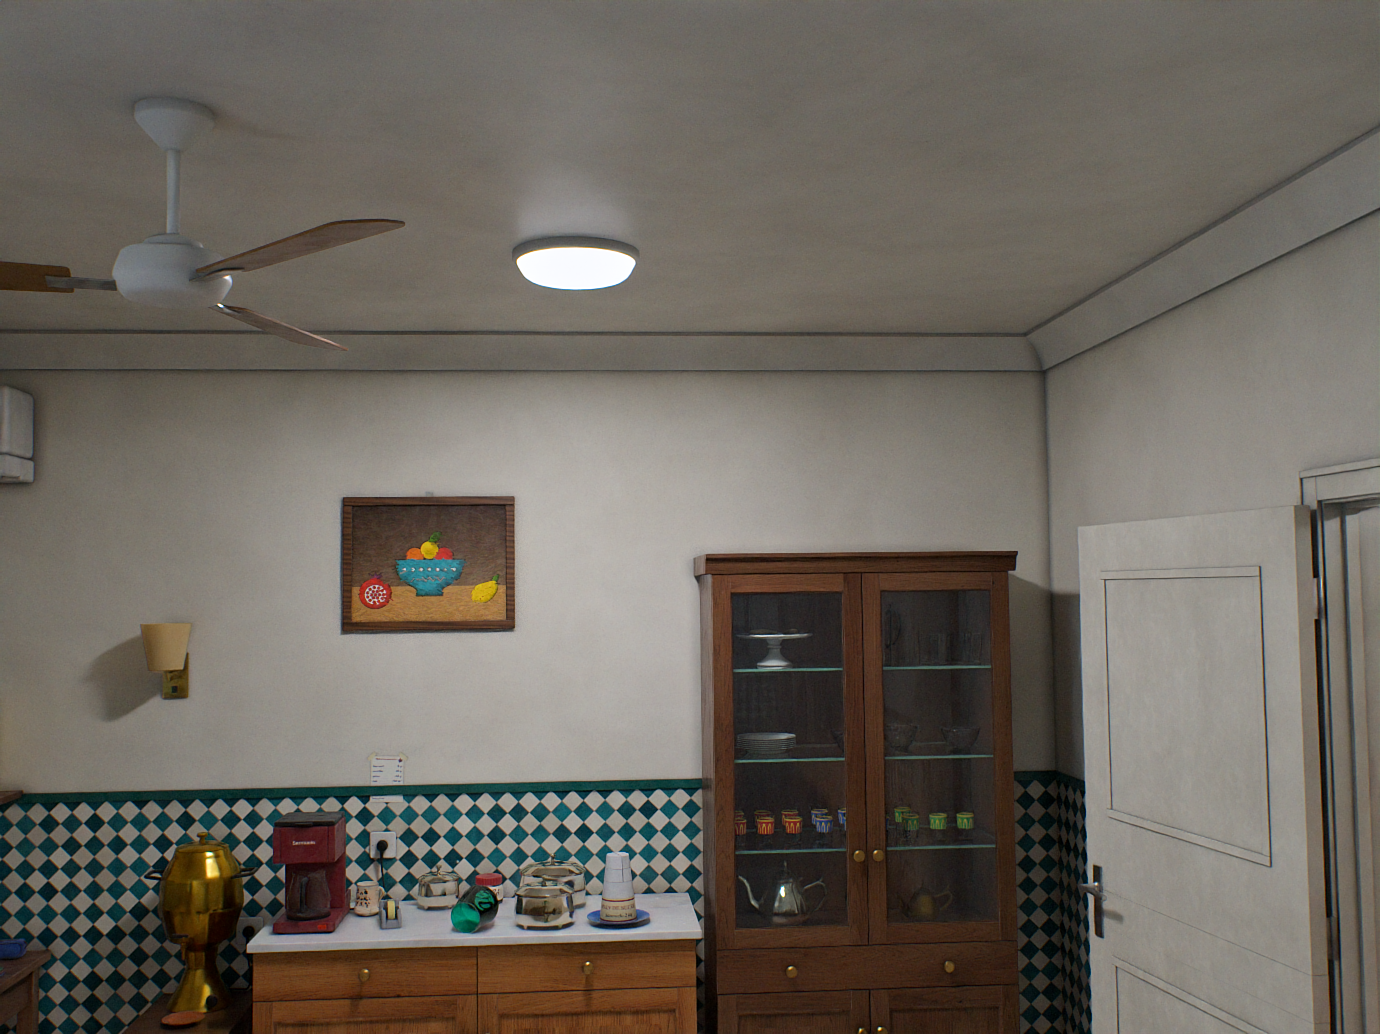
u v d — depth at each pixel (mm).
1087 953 4179
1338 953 2785
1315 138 2526
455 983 3794
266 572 4289
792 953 3937
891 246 3284
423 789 4281
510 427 4376
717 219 3028
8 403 4065
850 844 3969
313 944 3756
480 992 3798
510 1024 3803
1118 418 3908
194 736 4242
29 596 4228
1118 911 3501
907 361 4471
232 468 4300
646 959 3839
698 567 4205
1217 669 3081
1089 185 2805
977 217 3037
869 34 2030
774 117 2381
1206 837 3122
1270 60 2148
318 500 4315
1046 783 4445
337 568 4307
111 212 2918
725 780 3951
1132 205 2956
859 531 4446
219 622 4268
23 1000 4042
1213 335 3318
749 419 4439
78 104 2279
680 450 4415
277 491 4306
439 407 4362
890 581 4024
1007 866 4001
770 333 4360
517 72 2162
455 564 4328
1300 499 2890
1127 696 3459
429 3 1906
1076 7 1944
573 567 4366
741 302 3900
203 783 4235
